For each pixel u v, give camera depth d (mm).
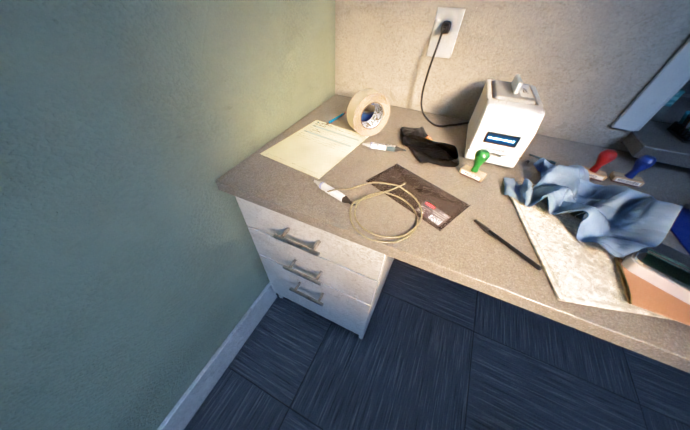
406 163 673
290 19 659
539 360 996
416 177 628
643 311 383
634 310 384
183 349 714
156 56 410
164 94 440
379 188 594
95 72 349
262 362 975
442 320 1104
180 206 547
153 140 450
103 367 510
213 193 620
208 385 878
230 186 591
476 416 868
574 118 743
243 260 838
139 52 387
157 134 452
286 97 754
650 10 559
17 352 375
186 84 469
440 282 1238
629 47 607
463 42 741
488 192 590
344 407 880
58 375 438
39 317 385
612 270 436
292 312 1118
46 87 313
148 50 397
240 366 964
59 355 428
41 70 305
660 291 398
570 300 395
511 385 935
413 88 887
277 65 673
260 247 815
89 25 329
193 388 801
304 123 834
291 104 788
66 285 403
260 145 719
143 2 371
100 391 522
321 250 643
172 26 416
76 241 396
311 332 1058
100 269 442
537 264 432
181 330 680
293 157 681
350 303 792
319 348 1014
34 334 387
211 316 781
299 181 608
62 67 320
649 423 862
